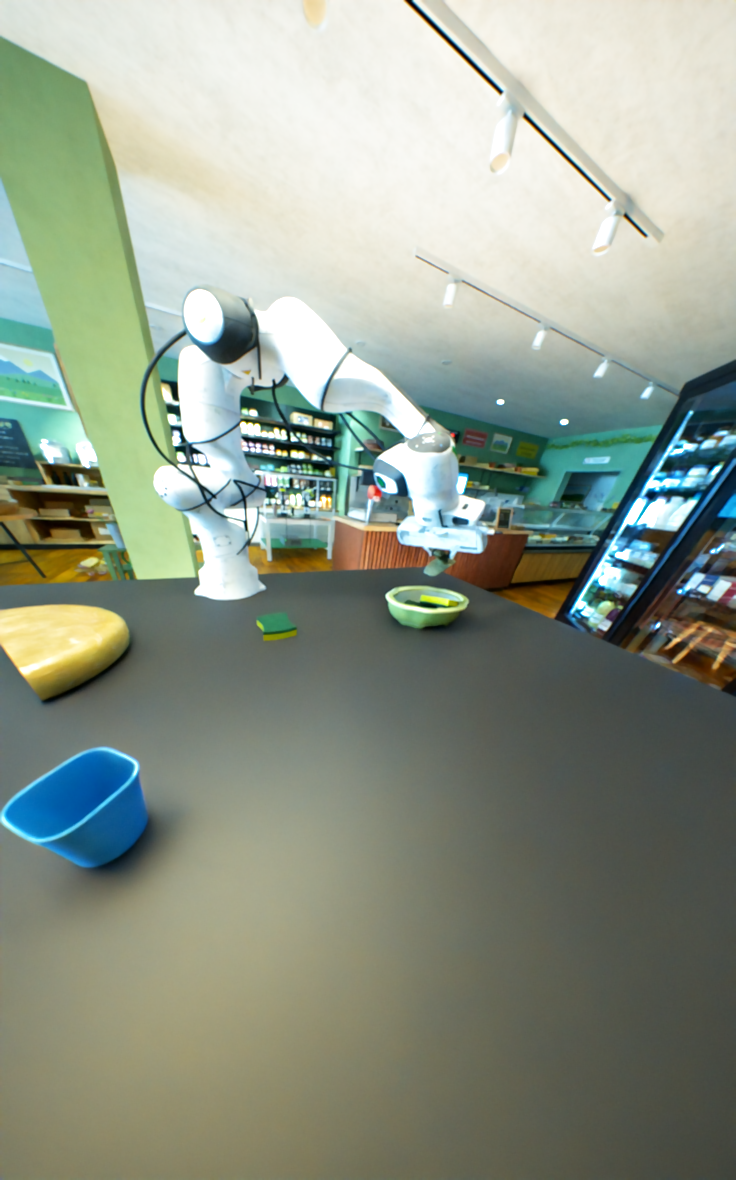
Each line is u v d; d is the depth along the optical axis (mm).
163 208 1480
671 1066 168
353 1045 165
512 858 259
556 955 205
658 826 297
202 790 292
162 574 1951
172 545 1885
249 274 1899
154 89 1021
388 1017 175
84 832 193
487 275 1724
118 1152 134
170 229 1604
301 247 1644
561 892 239
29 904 207
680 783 348
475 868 250
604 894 241
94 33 902
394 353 2795
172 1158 134
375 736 375
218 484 617
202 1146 137
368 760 341
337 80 956
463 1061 164
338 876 237
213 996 177
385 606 803
